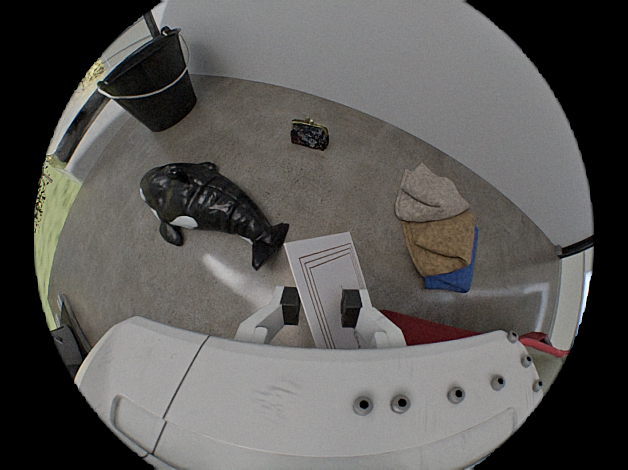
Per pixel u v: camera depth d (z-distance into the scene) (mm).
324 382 52
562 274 386
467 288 319
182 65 364
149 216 399
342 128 464
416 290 354
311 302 99
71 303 319
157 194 327
